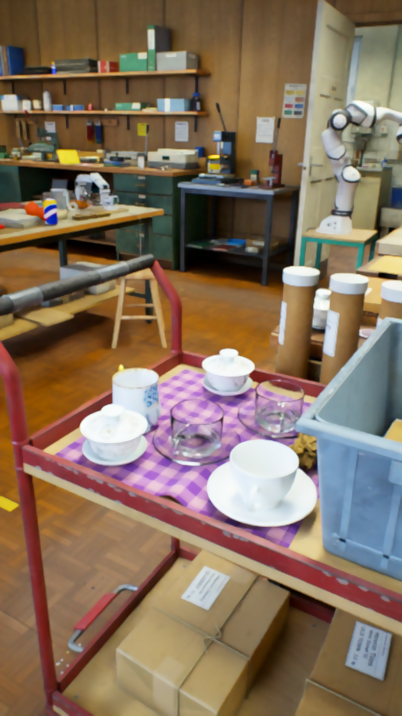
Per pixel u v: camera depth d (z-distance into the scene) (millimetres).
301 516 682
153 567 1614
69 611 1458
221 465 818
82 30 5498
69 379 2816
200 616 1097
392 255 1904
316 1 4342
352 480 586
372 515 594
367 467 570
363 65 6730
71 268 3541
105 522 1794
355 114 3036
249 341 3403
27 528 874
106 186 3243
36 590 925
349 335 1041
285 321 1095
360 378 745
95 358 3085
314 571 601
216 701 933
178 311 1137
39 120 6151
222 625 1075
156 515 704
